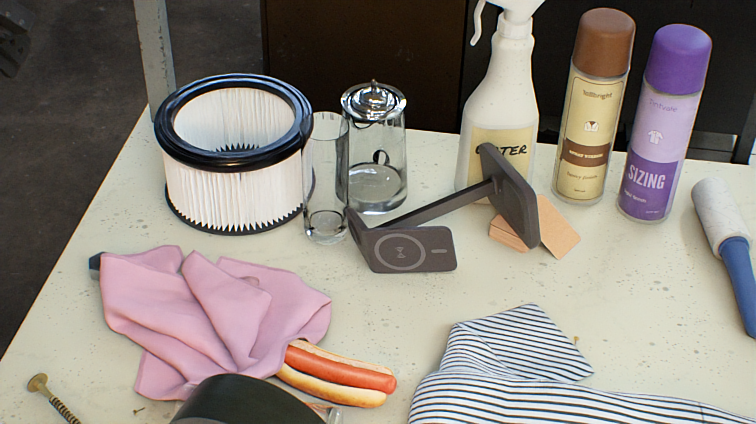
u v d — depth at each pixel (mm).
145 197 1243
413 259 1126
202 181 1162
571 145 1201
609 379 1041
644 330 1094
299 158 1190
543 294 1132
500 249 1186
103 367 1038
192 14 3356
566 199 1249
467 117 1182
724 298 1133
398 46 2730
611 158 1323
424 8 2647
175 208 1220
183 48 3196
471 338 1036
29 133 2842
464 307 1114
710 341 1084
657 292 1138
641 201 1207
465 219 1225
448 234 1093
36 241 2509
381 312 1105
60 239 2516
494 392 959
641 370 1051
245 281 1115
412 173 1290
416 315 1103
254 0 3435
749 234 1159
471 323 1084
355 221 1126
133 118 2907
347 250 1179
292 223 1212
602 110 1159
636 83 2683
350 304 1113
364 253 1152
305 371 1009
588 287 1142
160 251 1156
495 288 1137
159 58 1291
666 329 1096
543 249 1188
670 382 1040
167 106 1199
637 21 2571
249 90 1267
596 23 1115
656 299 1130
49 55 3148
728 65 2610
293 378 997
